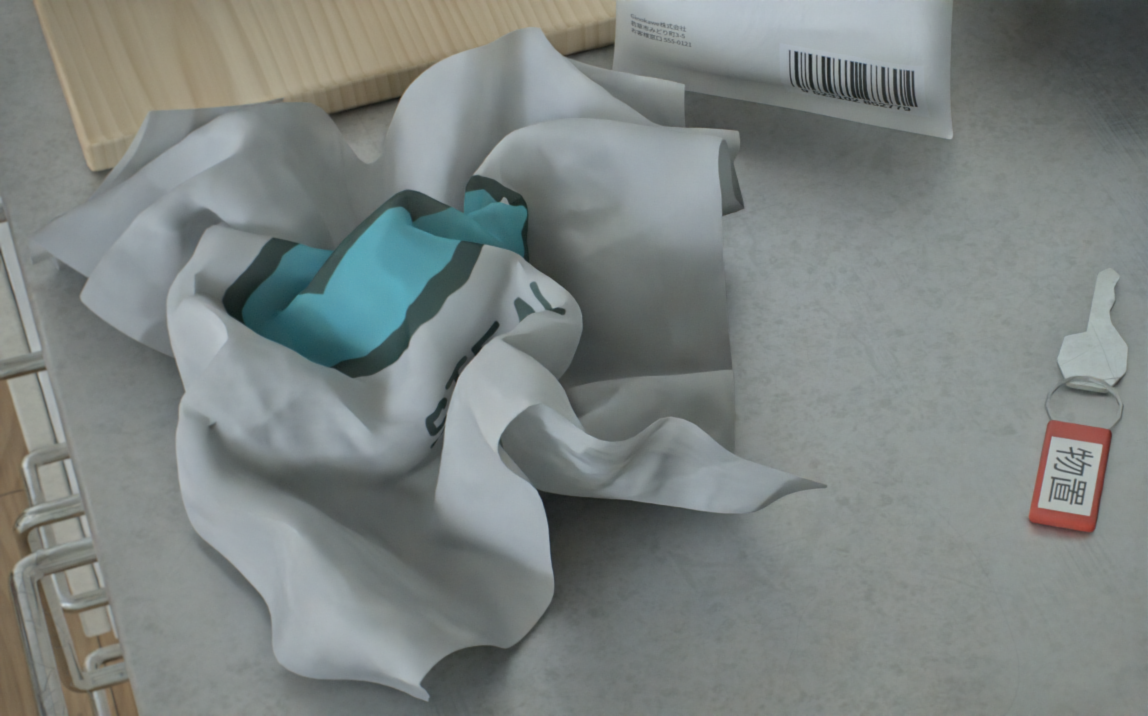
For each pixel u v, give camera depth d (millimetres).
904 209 957
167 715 800
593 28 1009
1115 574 839
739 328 914
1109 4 1039
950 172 971
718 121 990
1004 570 840
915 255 940
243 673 811
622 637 821
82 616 1696
